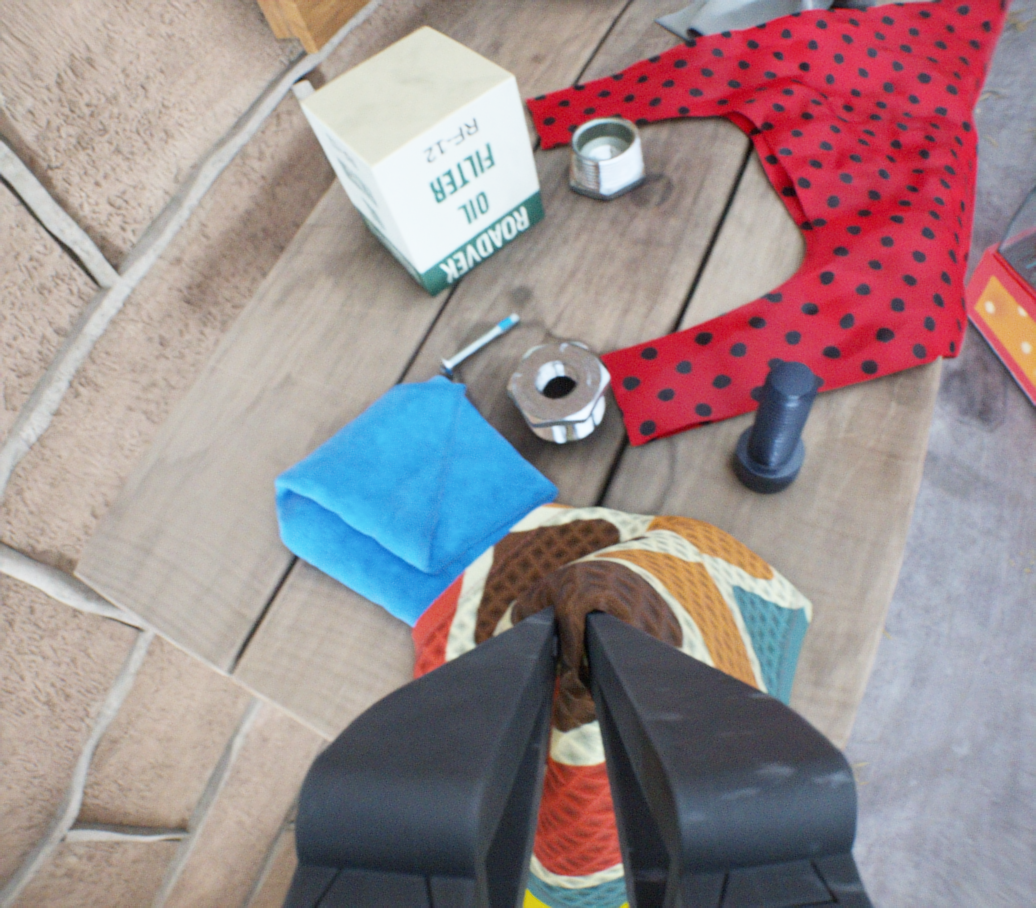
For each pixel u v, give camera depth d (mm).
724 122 401
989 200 1302
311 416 370
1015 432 1075
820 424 303
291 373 388
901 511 277
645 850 95
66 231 366
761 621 234
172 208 433
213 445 377
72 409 414
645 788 79
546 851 183
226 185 469
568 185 405
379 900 62
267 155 494
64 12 315
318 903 61
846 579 271
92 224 385
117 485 465
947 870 822
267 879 831
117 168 385
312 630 314
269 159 497
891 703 951
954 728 900
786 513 288
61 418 408
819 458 296
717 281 350
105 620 488
